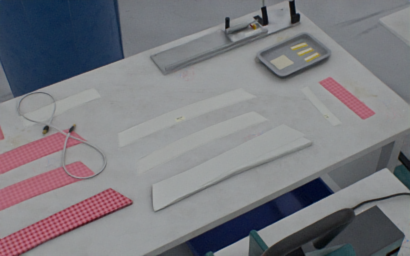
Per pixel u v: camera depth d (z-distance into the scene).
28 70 2.516
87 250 1.491
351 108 1.807
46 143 1.733
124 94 1.868
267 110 1.810
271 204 2.259
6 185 1.634
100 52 2.557
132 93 1.870
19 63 2.505
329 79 1.896
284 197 2.280
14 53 2.473
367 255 1.331
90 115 1.809
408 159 2.585
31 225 1.531
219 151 1.703
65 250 1.492
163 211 1.567
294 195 2.286
